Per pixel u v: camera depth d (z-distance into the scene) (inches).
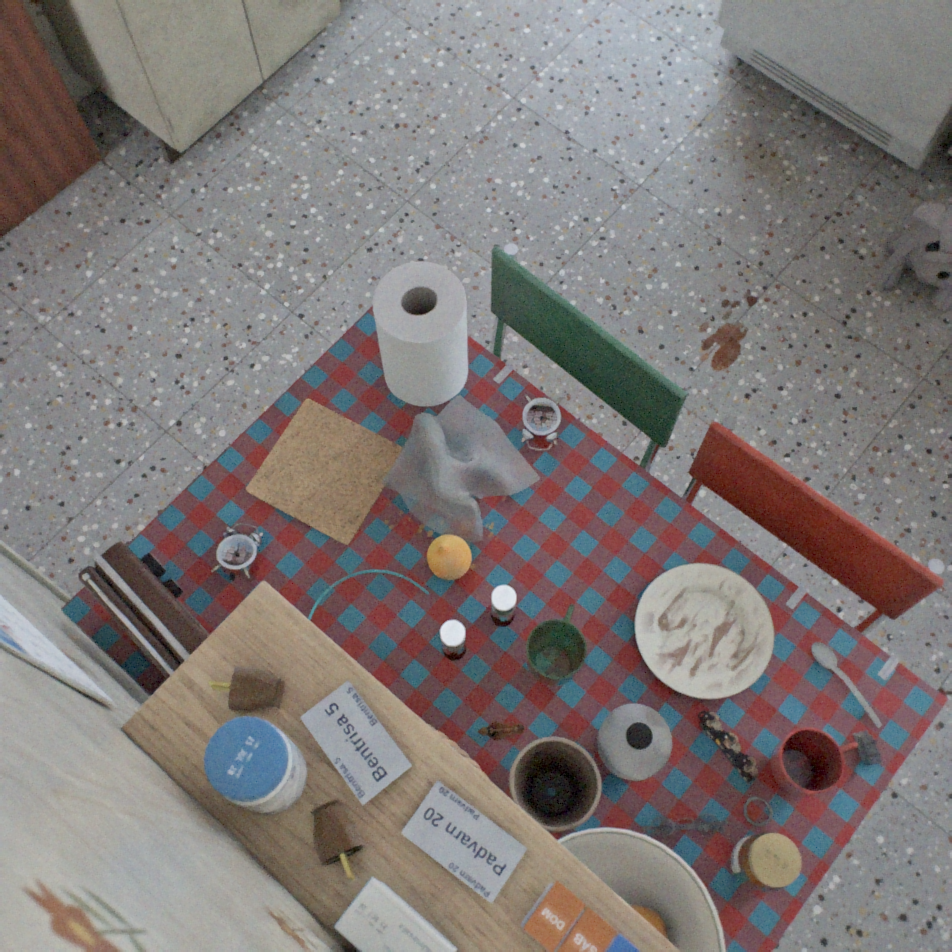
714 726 59.47
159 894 19.30
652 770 56.61
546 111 111.28
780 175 108.49
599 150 109.60
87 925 14.14
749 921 56.67
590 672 61.18
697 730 60.06
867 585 66.04
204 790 36.82
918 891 85.09
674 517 64.44
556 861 36.02
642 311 103.14
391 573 63.08
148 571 57.92
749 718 60.30
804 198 107.53
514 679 61.03
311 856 36.08
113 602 57.14
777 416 99.28
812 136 110.10
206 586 62.95
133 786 28.24
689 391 100.18
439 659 61.43
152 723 37.61
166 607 57.04
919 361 101.22
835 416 99.27
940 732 89.33
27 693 27.64
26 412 99.39
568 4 116.07
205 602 62.61
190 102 101.19
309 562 63.45
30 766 20.00
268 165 108.94
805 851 57.87
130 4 88.76
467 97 111.89
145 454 97.95
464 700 60.62
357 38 114.50
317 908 35.52
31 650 34.53
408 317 60.11
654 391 66.49
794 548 68.74
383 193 107.81
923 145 100.61
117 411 99.44
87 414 99.33
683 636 61.67
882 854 86.02
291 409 66.93
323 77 112.74
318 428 66.30
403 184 108.19
